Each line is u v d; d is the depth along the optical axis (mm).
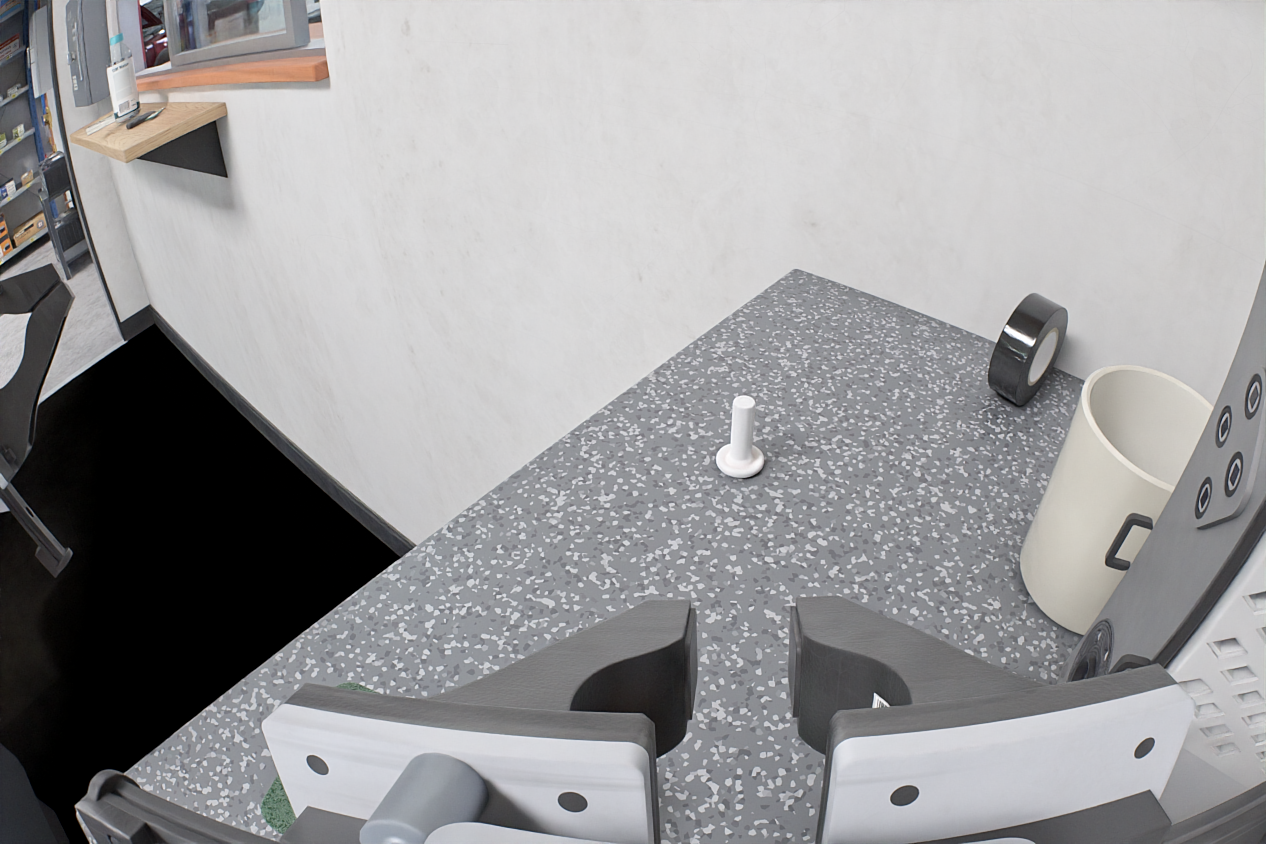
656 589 291
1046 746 58
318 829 66
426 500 1200
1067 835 56
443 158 675
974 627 265
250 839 68
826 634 115
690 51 444
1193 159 269
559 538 313
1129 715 57
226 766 220
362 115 724
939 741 61
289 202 963
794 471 340
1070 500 237
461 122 629
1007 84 325
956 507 316
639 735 69
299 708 72
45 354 205
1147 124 279
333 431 1354
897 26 346
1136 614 158
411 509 1279
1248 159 241
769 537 309
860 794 61
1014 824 60
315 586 1398
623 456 352
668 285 583
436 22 571
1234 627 111
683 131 488
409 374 980
